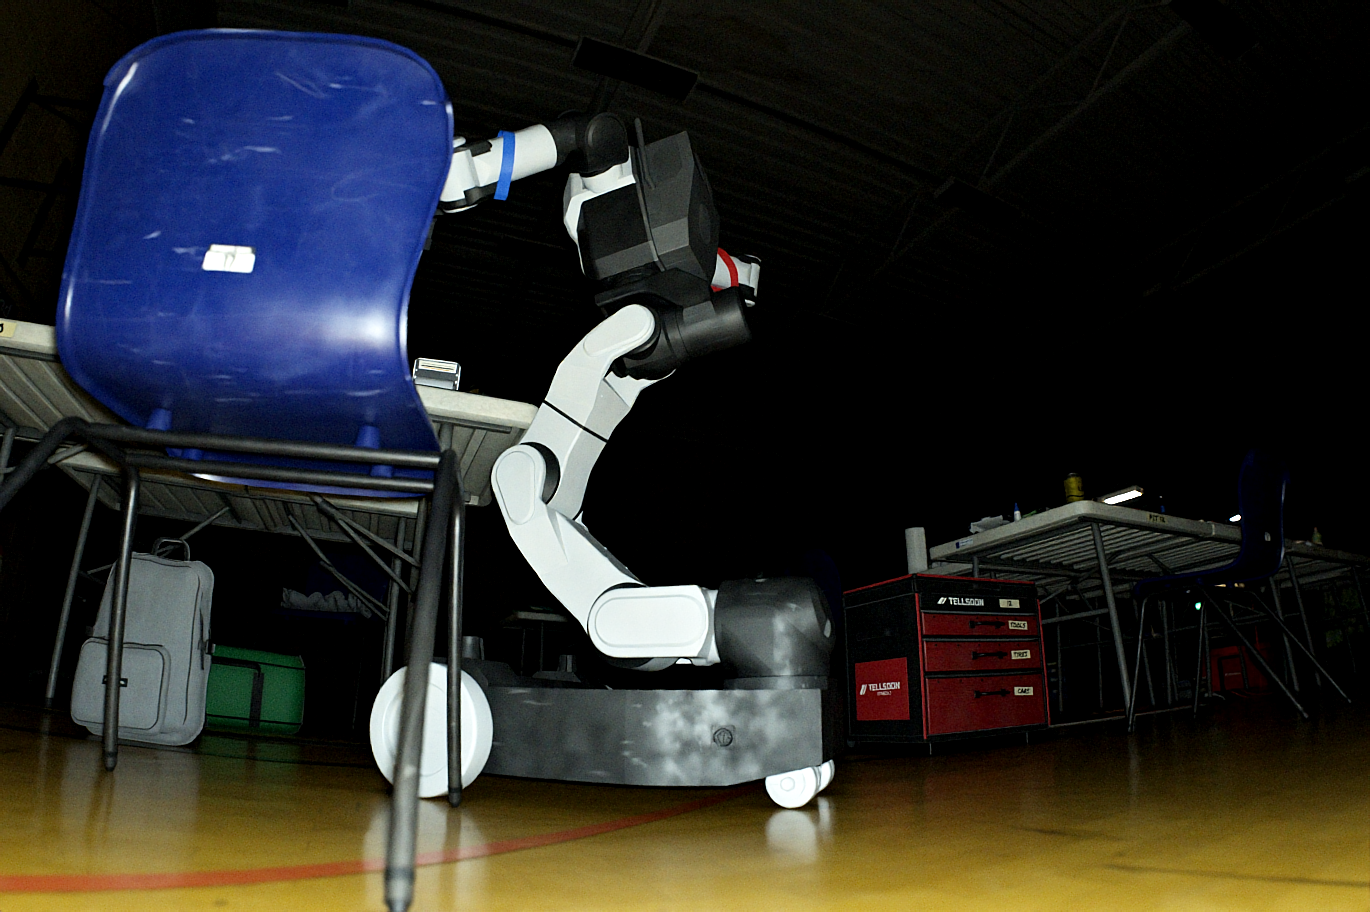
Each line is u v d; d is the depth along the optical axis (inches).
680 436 627.74
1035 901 16.31
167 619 49.37
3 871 12.79
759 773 35.88
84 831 18.27
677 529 599.53
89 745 39.18
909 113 337.25
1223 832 20.32
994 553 103.50
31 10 136.17
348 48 26.11
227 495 80.77
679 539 597.36
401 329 25.88
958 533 734.02
